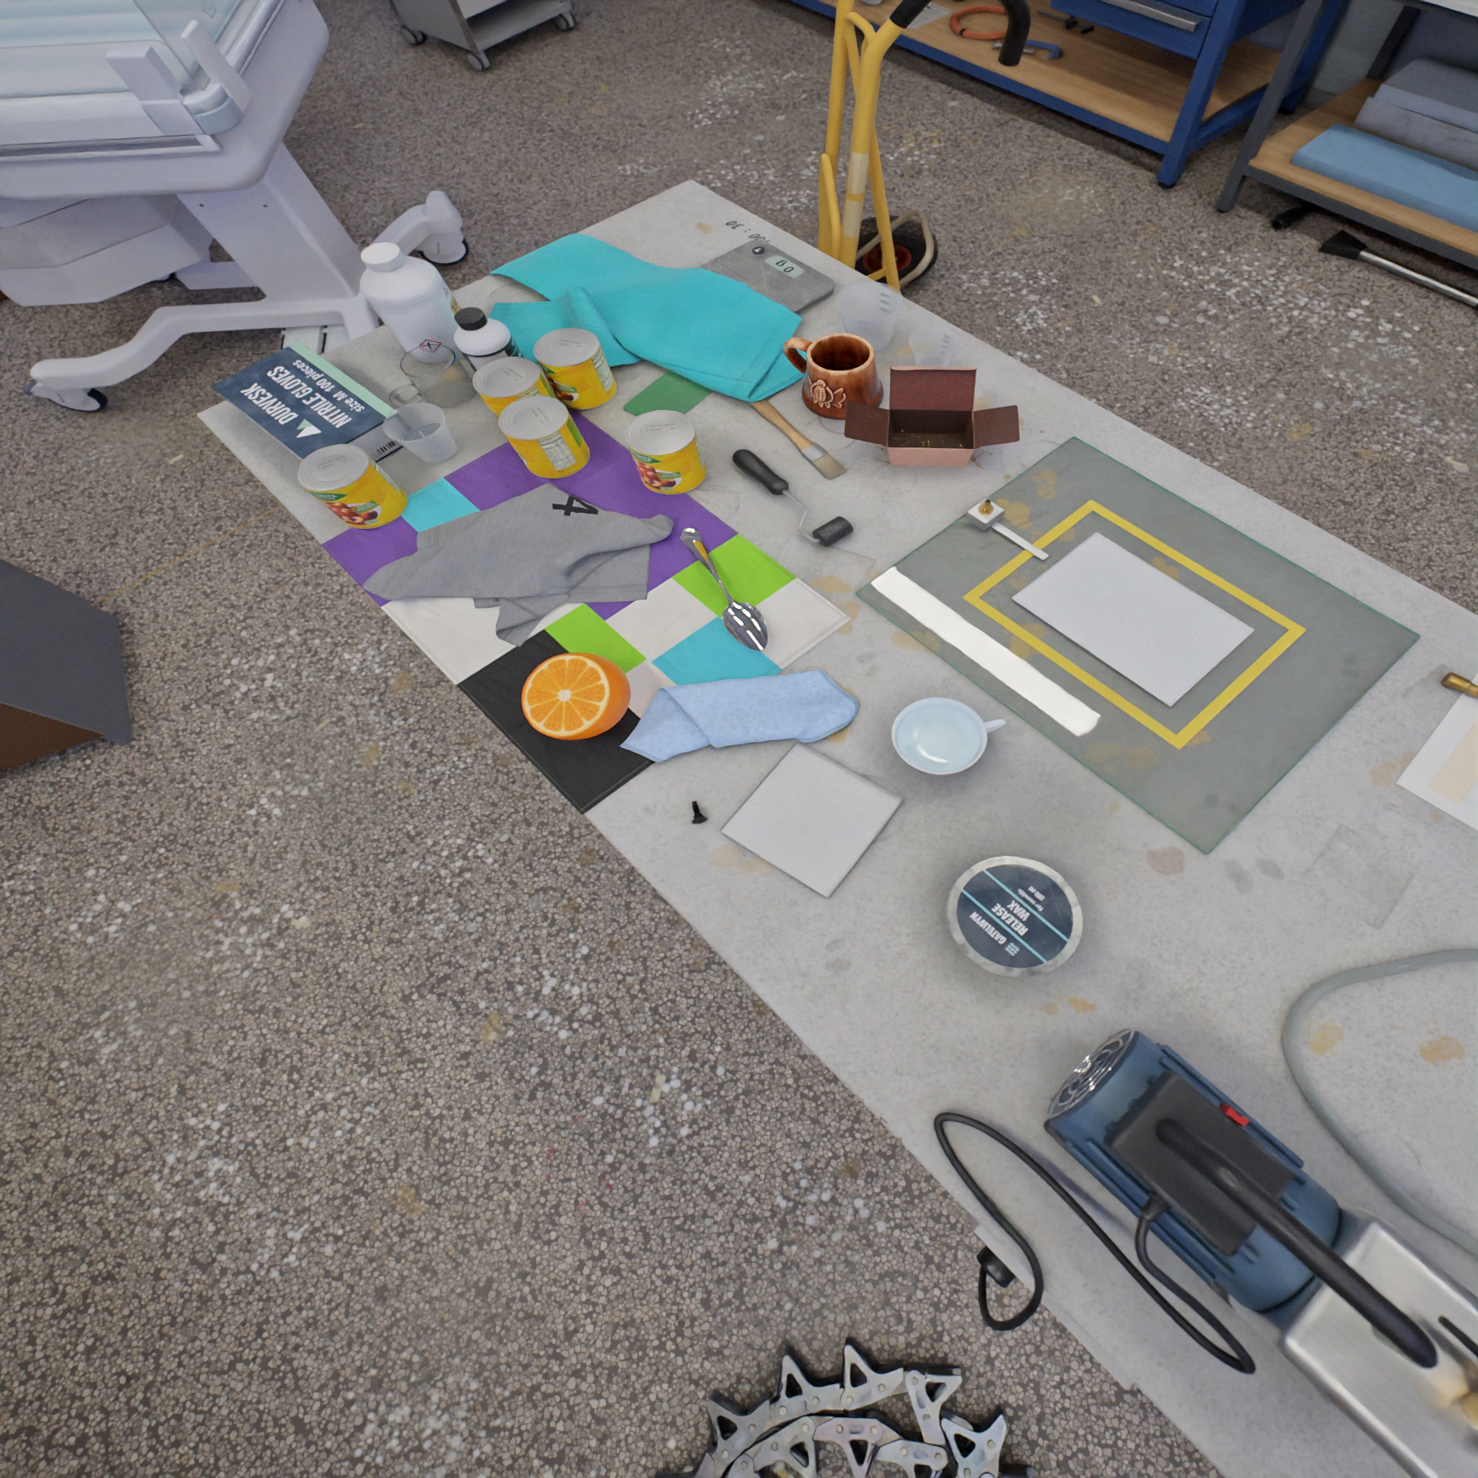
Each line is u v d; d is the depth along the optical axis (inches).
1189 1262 24.87
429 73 129.22
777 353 49.86
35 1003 61.44
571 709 35.85
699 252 55.57
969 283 100.34
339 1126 56.90
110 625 77.25
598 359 46.01
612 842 35.29
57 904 65.12
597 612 41.15
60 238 79.04
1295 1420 25.52
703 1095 57.28
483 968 61.88
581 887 64.74
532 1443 48.45
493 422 48.04
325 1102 57.66
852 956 32.70
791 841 34.89
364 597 79.22
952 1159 28.99
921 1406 47.85
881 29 57.70
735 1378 49.69
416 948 62.73
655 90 124.91
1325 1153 28.99
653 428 42.45
